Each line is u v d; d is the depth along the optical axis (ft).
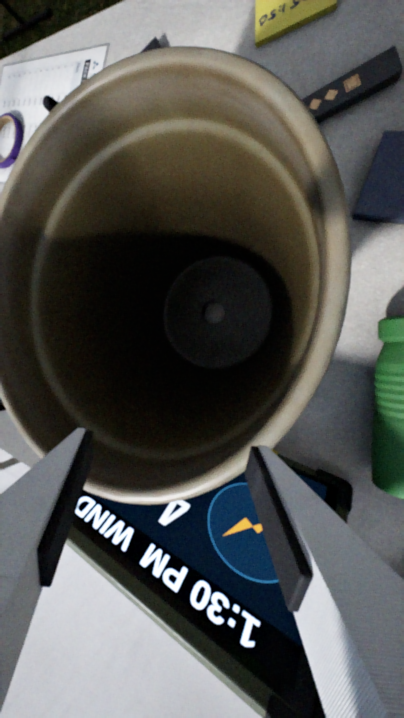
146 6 1.303
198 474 0.461
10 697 0.988
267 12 1.026
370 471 0.912
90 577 1.463
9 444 1.865
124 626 1.260
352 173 0.925
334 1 0.925
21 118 1.755
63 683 1.043
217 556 0.725
